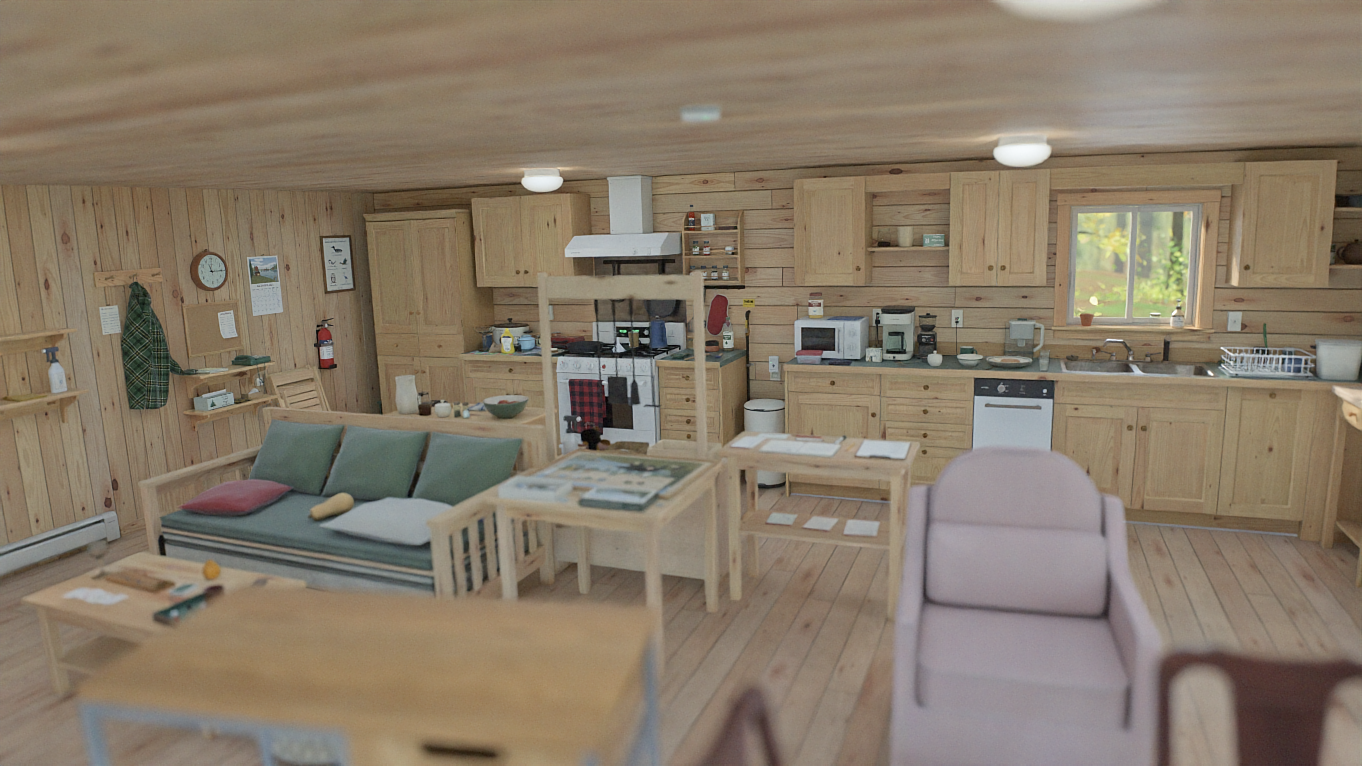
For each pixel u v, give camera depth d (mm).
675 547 4263
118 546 5101
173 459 5608
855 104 2814
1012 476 2927
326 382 6881
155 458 5484
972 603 2879
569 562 4669
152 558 3722
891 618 3889
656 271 6431
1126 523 5006
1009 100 2780
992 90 2561
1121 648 2557
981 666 2525
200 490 5812
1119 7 1557
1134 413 4844
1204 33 1777
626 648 1680
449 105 2563
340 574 3841
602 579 4467
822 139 3951
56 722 3173
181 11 1386
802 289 6041
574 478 3763
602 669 1601
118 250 5189
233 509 4197
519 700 1499
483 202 6522
